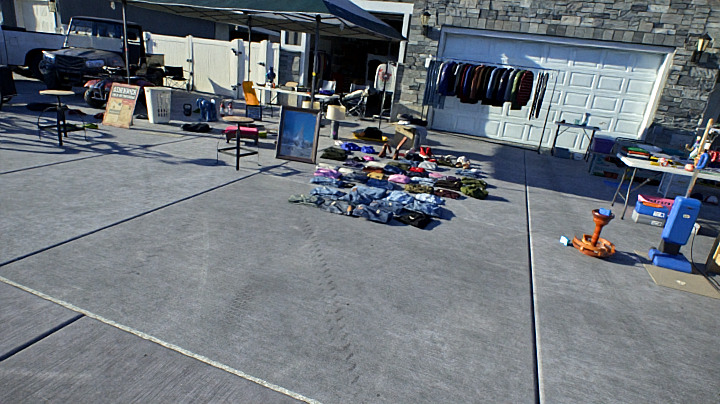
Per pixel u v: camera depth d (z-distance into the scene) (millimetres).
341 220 4178
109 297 2536
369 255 3495
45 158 5014
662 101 9030
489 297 3055
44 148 5412
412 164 6829
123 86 7190
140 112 8715
